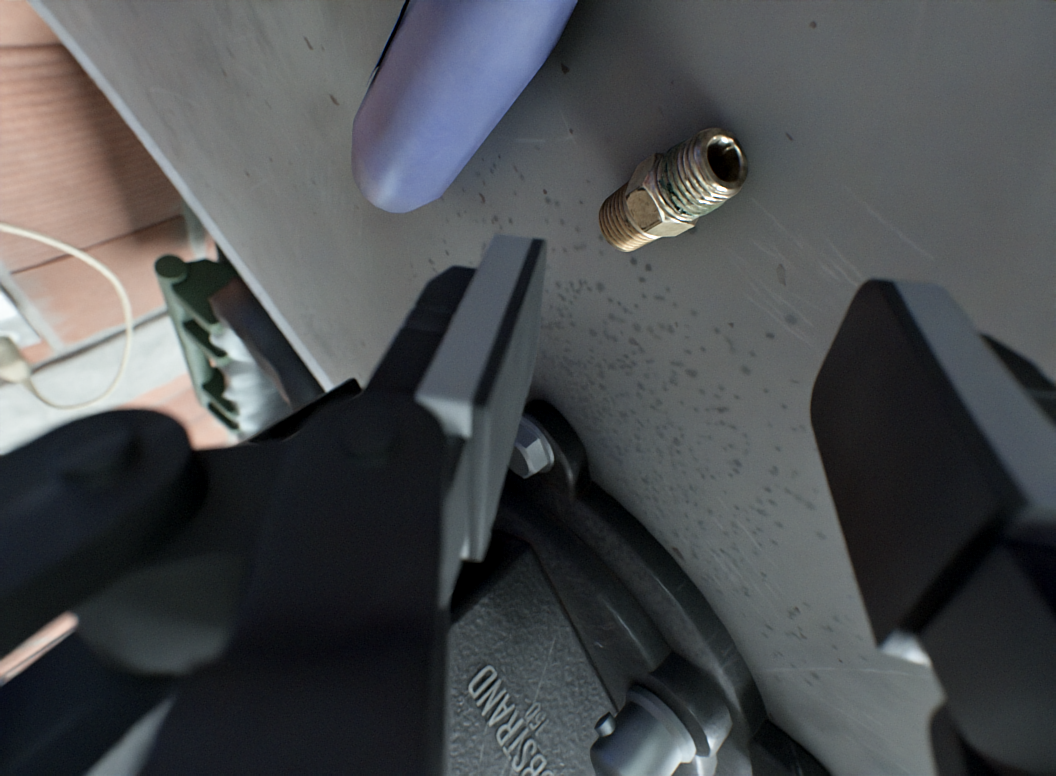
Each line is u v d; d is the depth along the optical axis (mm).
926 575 57
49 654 56
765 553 171
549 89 145
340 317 331
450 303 75
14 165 751
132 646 51
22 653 3286
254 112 277
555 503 220
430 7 121
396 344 68
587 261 164
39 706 53
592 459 212
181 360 1384
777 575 172
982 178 95
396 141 151
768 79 108
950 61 91
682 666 203
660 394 169
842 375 80
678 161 115
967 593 54
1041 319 99
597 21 127
